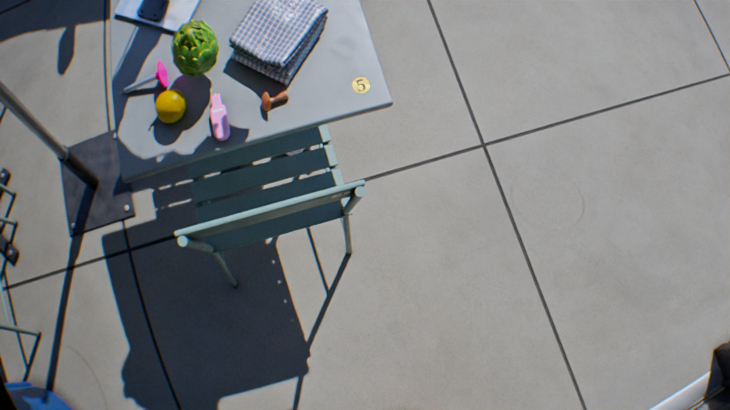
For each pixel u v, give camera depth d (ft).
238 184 4.128
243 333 5.075
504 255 6.168
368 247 5.757
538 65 7.069
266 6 3.424
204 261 5.170
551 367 5.915
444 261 5.951
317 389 5.129
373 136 6.150
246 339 5.066
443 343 5.668
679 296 6.655
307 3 3.524
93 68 5.287
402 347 5.531
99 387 4.235
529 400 5.725
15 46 4.876
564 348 6.027
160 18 3.340
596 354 6.111
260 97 3.460
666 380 6.252
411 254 5.870
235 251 5.311
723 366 6.427
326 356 5.269
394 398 5.332
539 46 7.166
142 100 3.187
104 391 4.246
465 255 6.039
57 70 5.078
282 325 5.232
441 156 6.324
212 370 4.836
